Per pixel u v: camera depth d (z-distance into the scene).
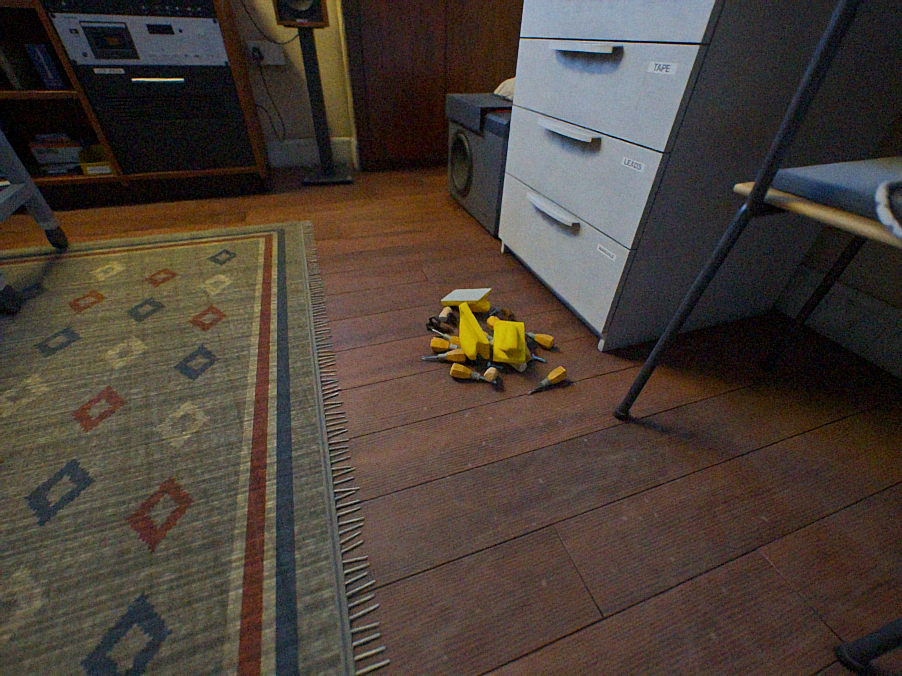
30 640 0.460
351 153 2.150
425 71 1.866
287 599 0.499
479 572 0.534
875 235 0.383
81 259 1.203
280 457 0.664
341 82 1.954
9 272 1.131
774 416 0.770
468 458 0.677
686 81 0.579
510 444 0.703
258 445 0.682
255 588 0.508
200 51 1.382
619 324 0.875
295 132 2.016
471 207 1.534
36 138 1.680
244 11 1.688
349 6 1.634
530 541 0.568
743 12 0.542
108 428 0.703
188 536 0.558
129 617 0.480
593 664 0.459
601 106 0.749
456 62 1.886
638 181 0.698
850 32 0.619
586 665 0.458
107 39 1.310
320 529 0.570
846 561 0.557
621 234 0.761
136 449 0.670
